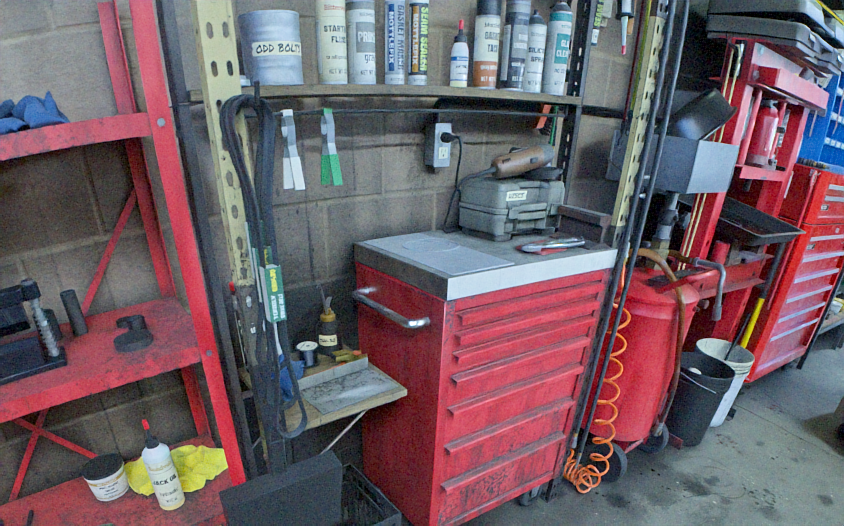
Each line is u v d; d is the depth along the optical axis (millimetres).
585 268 1300
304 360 1315
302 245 1320
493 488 1682
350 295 1487
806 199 1895
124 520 1162
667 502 1989
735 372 2219
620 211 1293
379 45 1119
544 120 1426
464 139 1390
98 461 1213
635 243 1330
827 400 2709
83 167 952
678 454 2255
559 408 1593
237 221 803
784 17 1425
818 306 2573
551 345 1433
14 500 1237
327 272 1407
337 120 1178
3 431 1149
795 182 1933
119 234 1050
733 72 1414
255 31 840
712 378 2046
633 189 1272
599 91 1531
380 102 1206
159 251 1114
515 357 1370
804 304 2491
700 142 1292
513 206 1303
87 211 1002
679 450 2280
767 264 2194
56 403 833
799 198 1947
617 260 1403
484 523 1911
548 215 1410
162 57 911
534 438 1654
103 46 843
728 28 1396
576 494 2036
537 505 1987
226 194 769
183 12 880
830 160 1954
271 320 848
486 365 1326
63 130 625
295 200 1240
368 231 1400
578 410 1740
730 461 2211
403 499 1682
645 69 1067
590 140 1634
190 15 890
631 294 1681
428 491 1507
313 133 1167
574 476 2028
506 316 1262
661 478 2114
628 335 1761
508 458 1614
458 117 1340
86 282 1081
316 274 1390
